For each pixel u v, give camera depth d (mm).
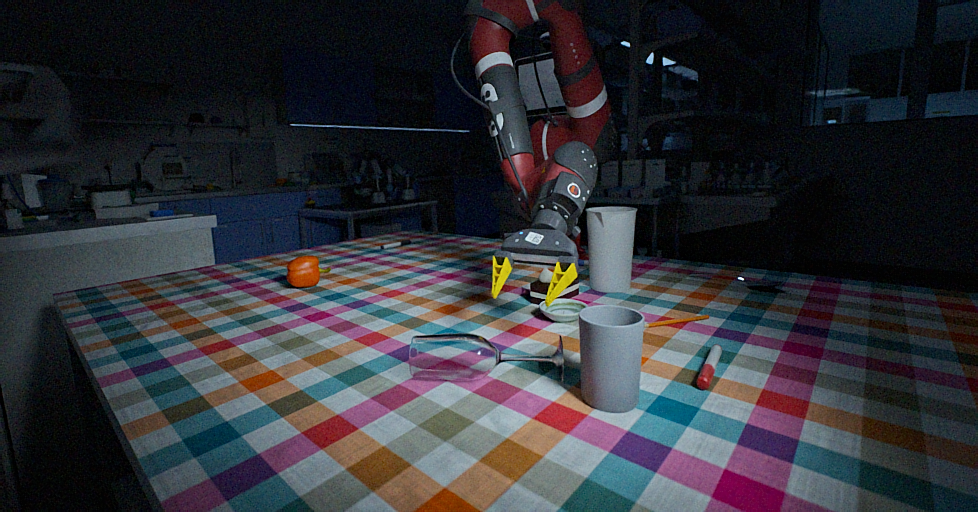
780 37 3401
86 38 3516
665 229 2473
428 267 1346
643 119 2492
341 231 4683
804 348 696
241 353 766
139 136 3819
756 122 3588
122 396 633
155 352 786
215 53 4206
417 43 6028
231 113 4351
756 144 4489
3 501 1037
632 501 402
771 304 900
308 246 4397
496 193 3257
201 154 4179
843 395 560
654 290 1025
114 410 596
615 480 429
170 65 3947
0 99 1778
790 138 4295
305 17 4834
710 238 3088
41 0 3313
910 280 3851
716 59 2968
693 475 432
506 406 566
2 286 1278
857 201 4024
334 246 1772
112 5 3619
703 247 3126
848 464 438
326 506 411
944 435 475
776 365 645
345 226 5371
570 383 618
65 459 1411
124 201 2078
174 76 3975
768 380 604
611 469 445
